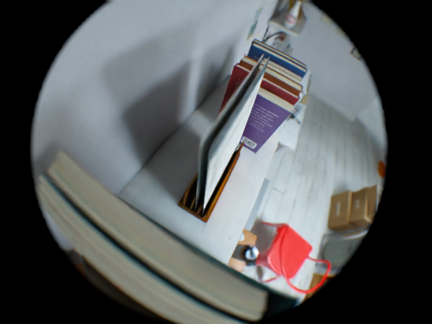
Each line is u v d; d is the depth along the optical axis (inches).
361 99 105.43
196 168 17.79
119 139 11.09
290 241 49.22
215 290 3.84
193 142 19.46
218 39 16.40
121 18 6.22
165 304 3.50
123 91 9.04
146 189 15.69
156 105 13.10
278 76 15.32
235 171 18.47
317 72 112.05
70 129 7.06
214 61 18.92
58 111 6.01
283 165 85.31
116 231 4.15
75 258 11.26
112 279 3.55
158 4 7.44
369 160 102.22
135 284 3.62
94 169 10.17
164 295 3.60
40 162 6.11
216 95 24.54
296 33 30.69
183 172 17.29
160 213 14.81
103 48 6.40
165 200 15.50
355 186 87.32
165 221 14.54
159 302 3.49
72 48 5.08
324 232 69.80
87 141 8.47
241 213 16.15
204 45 14.54
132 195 15.15
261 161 19.82
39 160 6.01
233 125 7.63
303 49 106.03
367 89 97.33
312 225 70.76
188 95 17.70
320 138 102.06
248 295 3.86
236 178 18.04
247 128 17.85
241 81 15.51
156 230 4.36
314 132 103.85
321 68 108.39
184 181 16.80
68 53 5.04
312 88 122.86
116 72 7.84
